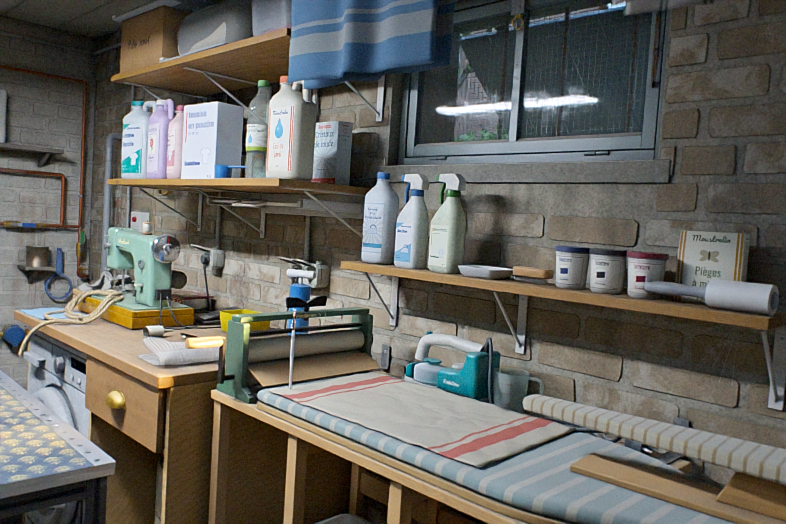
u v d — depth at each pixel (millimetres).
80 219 3433
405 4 1076
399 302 1884
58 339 1961
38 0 2868
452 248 1584
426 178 1679
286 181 1704
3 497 1209
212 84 2375
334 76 1216
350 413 1309
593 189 1465
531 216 1575
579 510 930
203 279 2671
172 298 2545
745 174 1245
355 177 2022
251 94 2428
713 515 927
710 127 1288
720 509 926
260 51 1849
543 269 1429
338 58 1210
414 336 1847
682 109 1329
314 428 1298
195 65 2080
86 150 3485
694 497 963
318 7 1232
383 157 1939
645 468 1072
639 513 924
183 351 1621
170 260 2102
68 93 3399
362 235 1930
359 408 1339
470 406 1401
